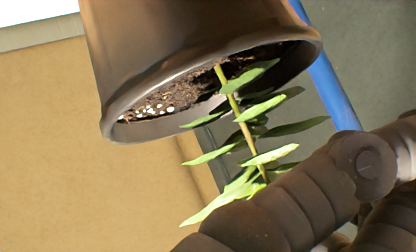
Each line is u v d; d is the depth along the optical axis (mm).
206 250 154
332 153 173
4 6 354
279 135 310
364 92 1354
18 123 1970
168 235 2008
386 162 174
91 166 2000
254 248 157
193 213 2058
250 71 271
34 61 2052
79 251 1903
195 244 157
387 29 1259
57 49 2091
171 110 348
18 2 356
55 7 377
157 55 272
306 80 1500
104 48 291
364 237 176
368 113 1360
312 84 1486
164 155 2092
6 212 1872
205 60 264
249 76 278
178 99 337
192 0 276
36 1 362
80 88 2073
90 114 2055
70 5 382
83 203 1954
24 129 1970
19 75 2021
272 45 314
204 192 2055
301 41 324
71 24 2128
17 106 1986
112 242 1944
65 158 1982
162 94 317
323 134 1498
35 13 374
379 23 1272
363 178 171
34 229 1882
